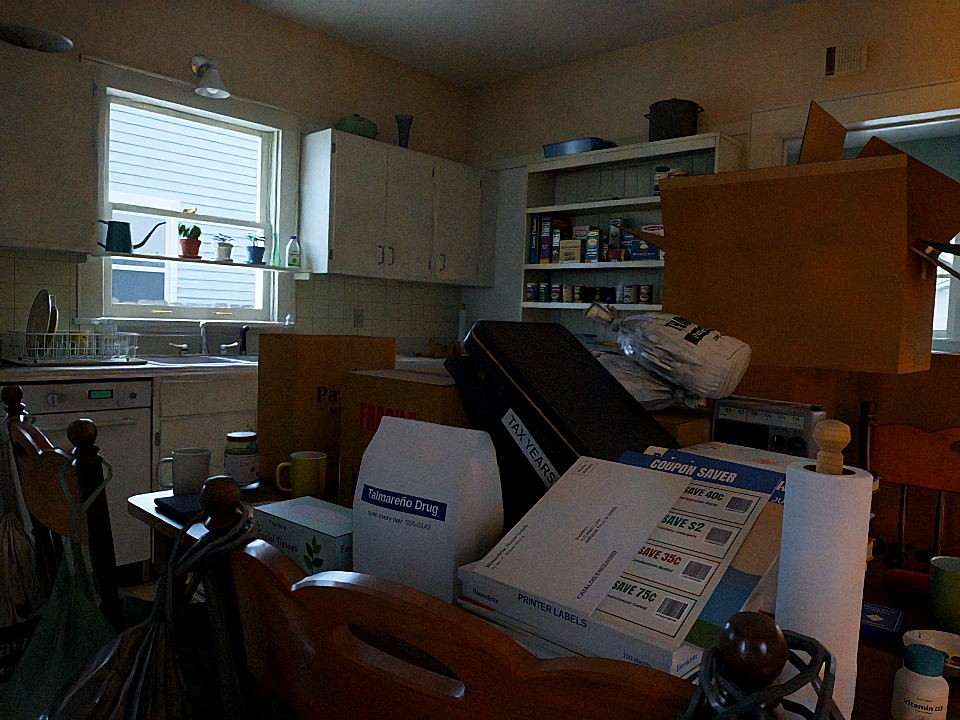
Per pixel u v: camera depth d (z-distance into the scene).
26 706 0.854
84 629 0.880
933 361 1.631
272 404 1.654
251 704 0.641
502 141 4.593
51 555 1.079
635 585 0.719
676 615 0.669
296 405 1.583
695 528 0.769
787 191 1.379
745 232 1.464
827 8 3.210
